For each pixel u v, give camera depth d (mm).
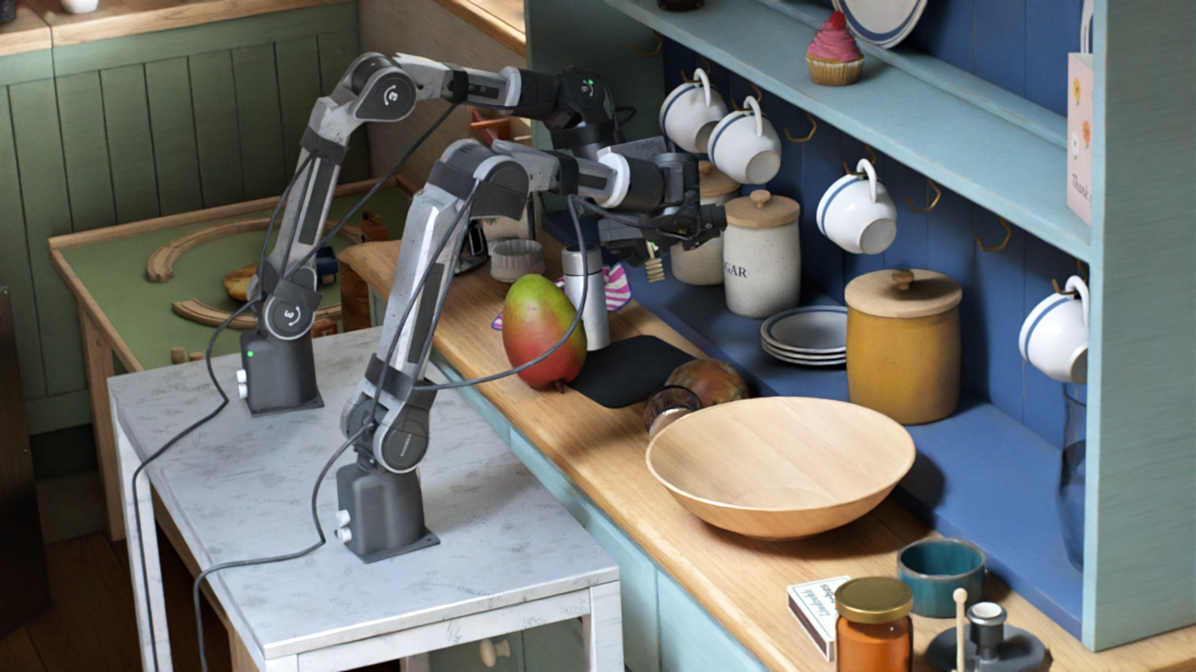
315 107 3130
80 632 4581
